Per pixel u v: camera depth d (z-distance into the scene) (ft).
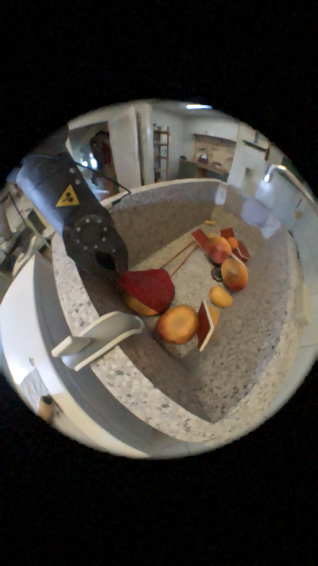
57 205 0.196
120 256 0.488
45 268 0.698
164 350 0.904
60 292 0.382
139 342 0.517
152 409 0.190
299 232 0.604
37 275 0.532
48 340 0.343
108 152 4.232
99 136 2.710
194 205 1.476
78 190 0.219
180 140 4.454
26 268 0.509
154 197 0.967
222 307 1.225
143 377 0.253
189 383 0.502
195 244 1.692
